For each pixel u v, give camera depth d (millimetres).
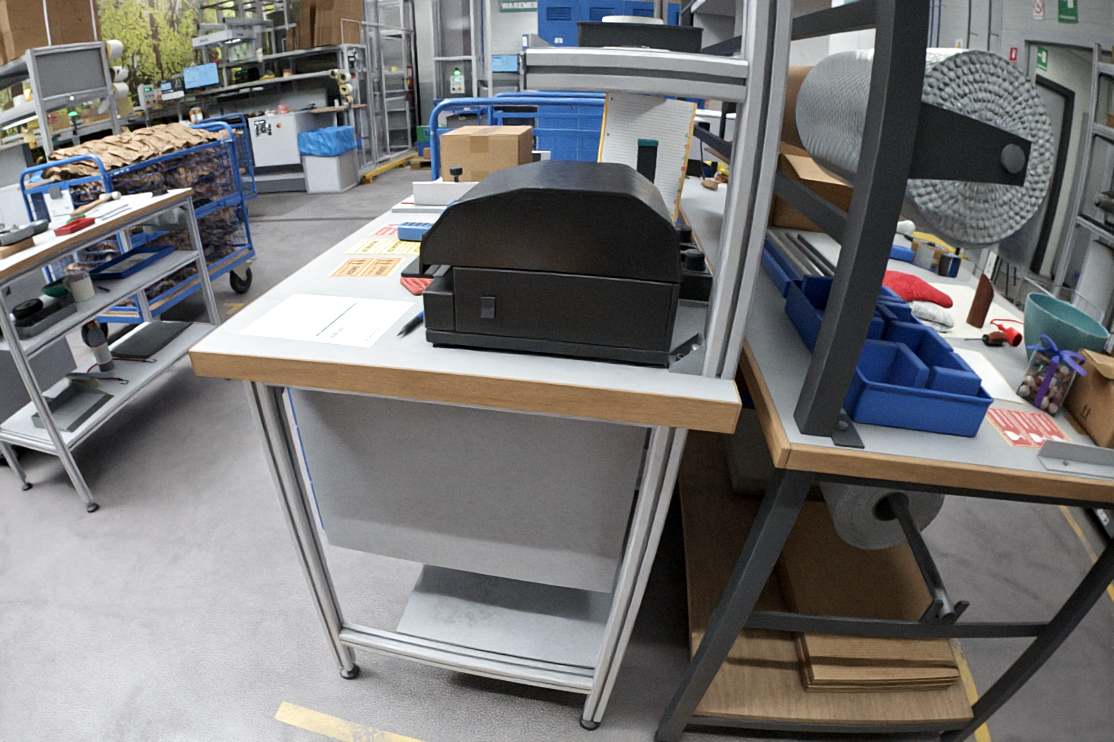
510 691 1192
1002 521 1440
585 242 552
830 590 1089
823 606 1056
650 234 529
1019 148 341
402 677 1233
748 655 1038
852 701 903
